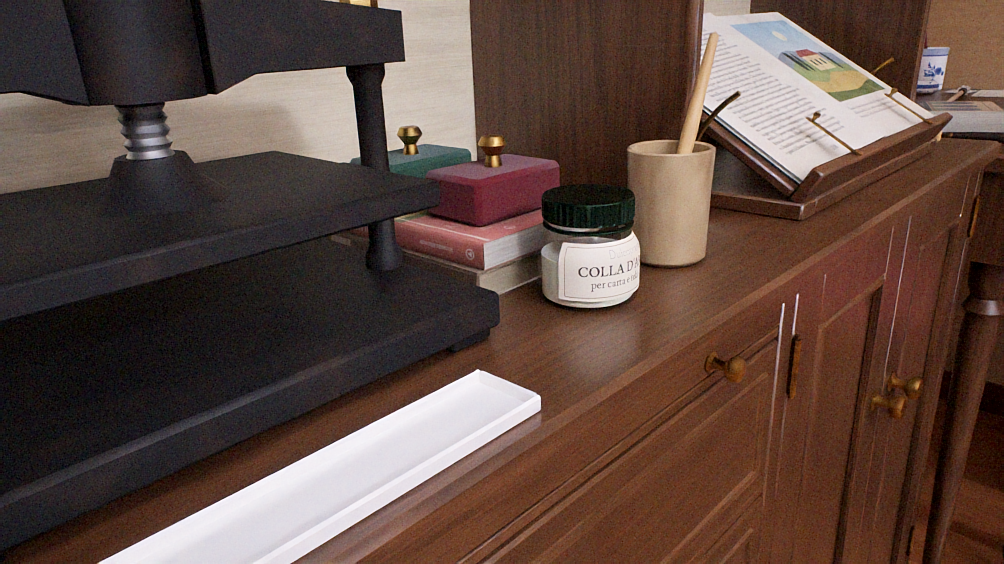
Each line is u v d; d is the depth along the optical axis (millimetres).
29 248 287
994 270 1031
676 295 484
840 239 587
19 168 456
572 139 649
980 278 1045
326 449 310
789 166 652
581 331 435
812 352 624
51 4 293
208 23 338
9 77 288
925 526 1433
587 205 437
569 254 448
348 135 624
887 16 974
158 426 292
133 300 428
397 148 666
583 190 473
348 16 391
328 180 391
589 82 619
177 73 326
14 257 276
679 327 435
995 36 1605
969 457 1641
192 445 299
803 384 625
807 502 719
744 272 521
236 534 269
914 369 936
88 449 278
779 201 645
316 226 331
